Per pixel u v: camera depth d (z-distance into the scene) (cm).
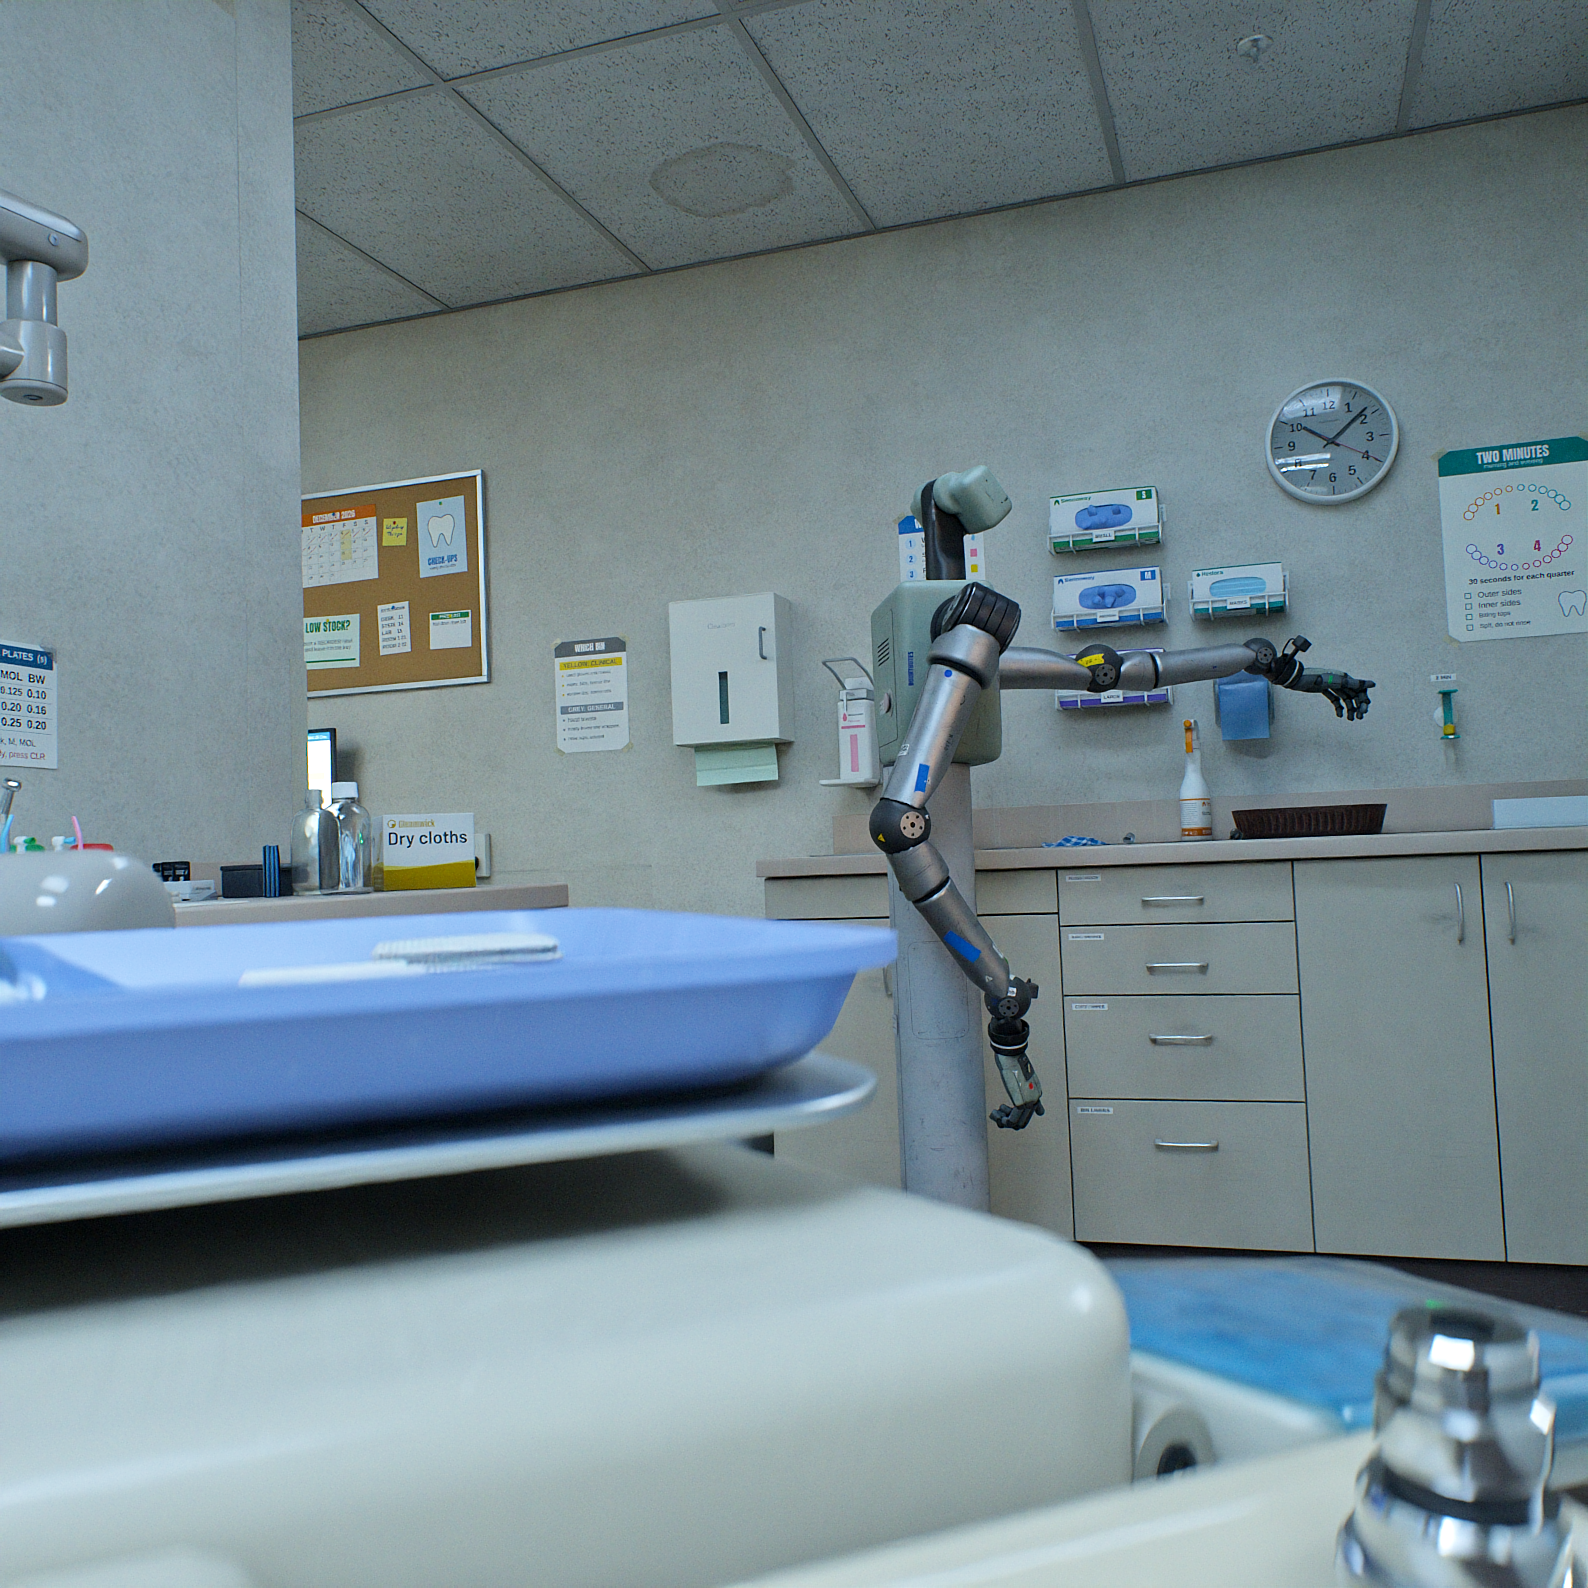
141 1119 18.3
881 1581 13.8
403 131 292.5
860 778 323.6
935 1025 231.6
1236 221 321.8
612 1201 23.1
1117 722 326.0
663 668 363.3
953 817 234.3
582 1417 15.5
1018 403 336.3
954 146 308.2
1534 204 302.1
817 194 327.9
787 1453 16.2
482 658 378.4
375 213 328.5
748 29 261.5
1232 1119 263.3
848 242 351.6
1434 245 308.1
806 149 306.8
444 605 383.4
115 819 180.8
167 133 196.5
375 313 387.4
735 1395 16.1
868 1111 285.8
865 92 284.8
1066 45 270.9
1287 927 261.5
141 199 191.1
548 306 378.2
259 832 206.5
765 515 355.9
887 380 347.0
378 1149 19.1
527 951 36.9
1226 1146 263.5
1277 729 314.7
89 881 42.8
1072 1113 272.7
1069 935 274.2
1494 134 305.1
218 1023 18.3
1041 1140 274.4
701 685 346.2
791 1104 21.2
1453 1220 250.7
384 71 270.3
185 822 192.5
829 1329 17.0
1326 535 312.9
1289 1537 14.5
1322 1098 258.4
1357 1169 256.1
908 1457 16.7
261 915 140.6
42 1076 17.7
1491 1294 252.8
